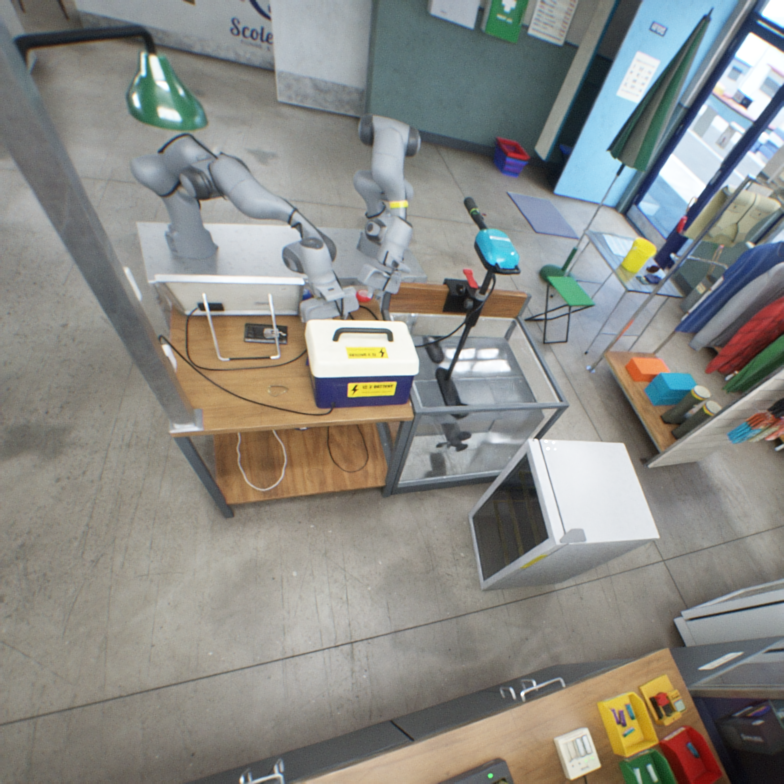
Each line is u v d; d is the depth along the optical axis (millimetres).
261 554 1873
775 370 2026
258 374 1422
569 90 4295
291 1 3374
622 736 1096
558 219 4552
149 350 943
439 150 4566
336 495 2130
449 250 3556
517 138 4816
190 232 1518
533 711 1068
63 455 1793
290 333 1555
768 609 1824
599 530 1483
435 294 1753
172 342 1376
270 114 3854
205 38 3995
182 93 759
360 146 4055
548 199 4774
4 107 503
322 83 3991
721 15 3541
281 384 1432
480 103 4358
